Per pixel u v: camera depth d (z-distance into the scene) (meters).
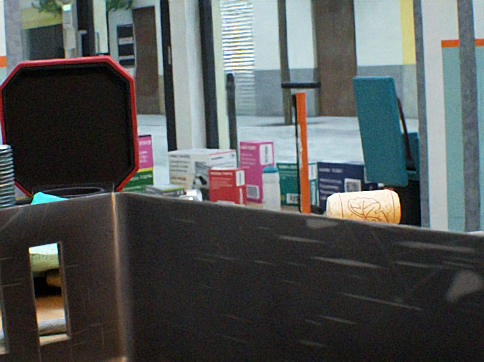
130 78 0.699
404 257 0.239
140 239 0.331
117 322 0.338
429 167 2.875
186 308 0.313
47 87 0.705
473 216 2.760
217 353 0.301
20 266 0.314
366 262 0.249
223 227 0.295
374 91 3.587
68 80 0.705
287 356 0.275
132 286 0.337
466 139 2.751
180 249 0.313
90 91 0.707
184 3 5.392
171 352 0.321
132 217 0.334
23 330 0.315
